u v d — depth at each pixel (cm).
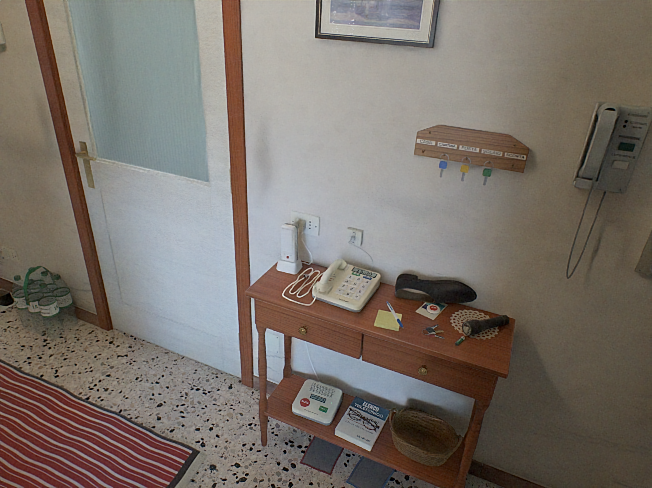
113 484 178.2
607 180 123.2
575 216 132.3
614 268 133.8
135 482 179.3
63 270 253.0
